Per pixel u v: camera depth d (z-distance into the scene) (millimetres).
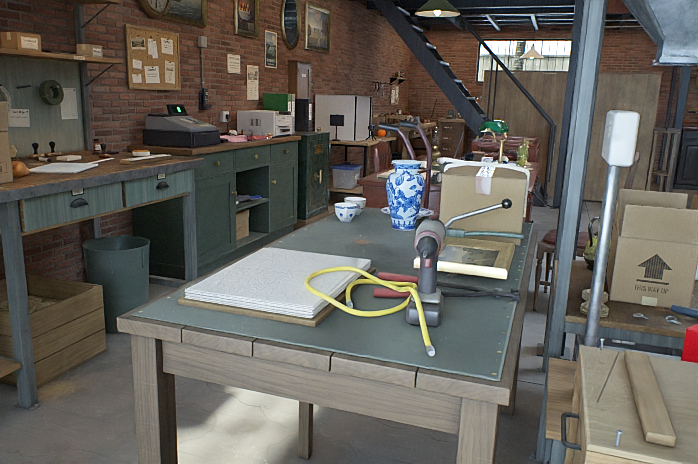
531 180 3757
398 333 1183
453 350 1111
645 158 7394
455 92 7311
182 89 4380
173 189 3084
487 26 10194
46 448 2108
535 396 2588
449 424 1066
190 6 4346
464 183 1936
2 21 2925
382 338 1156
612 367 1219
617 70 9664
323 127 6722
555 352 2023
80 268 3596
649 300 2112
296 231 2046
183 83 4381
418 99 10852
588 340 1621
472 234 1870
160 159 3084
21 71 3008
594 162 7602
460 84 7892
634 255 2100
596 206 7397
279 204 5063
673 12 1935
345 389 1124
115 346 2959
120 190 2704
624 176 7517
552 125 7013
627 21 9022
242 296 1267
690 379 1178
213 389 2562
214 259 4138
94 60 3124
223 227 4223
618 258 2122
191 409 2396
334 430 2277
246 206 4496
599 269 1572
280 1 5707
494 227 1938
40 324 2500
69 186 2372
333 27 7071
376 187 3533
